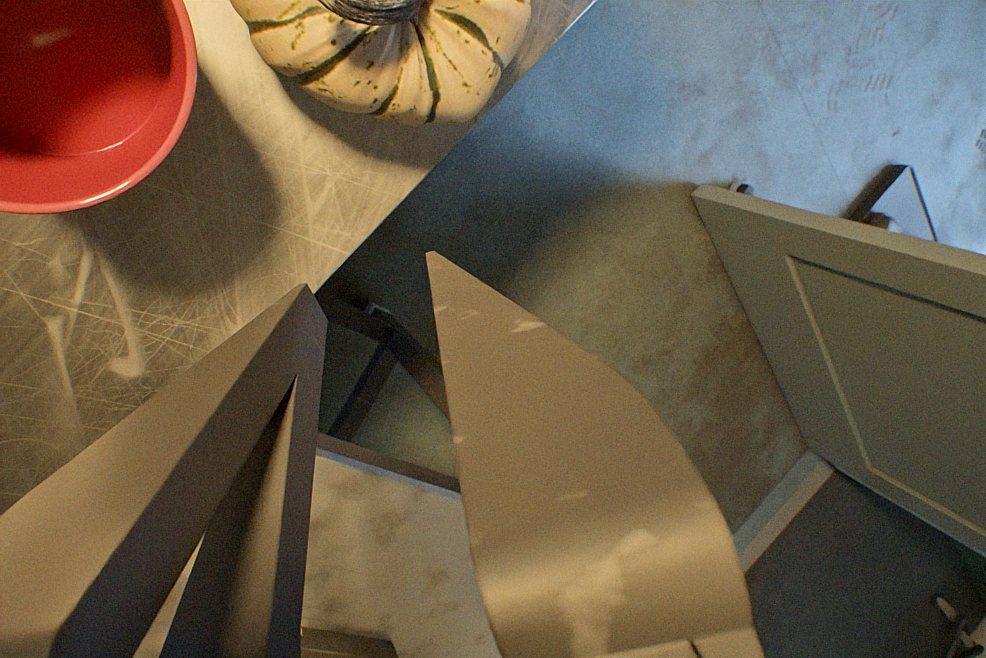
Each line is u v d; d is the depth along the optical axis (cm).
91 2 23.9
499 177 134.6
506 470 6.1
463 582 57.6
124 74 25.0
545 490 5.7
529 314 8.7
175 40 20.7
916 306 123.0
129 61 25.0
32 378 27.6
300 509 10.5
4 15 22.9
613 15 133.6
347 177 30.6
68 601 5.9
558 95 134.2
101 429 29.5
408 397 142.4
